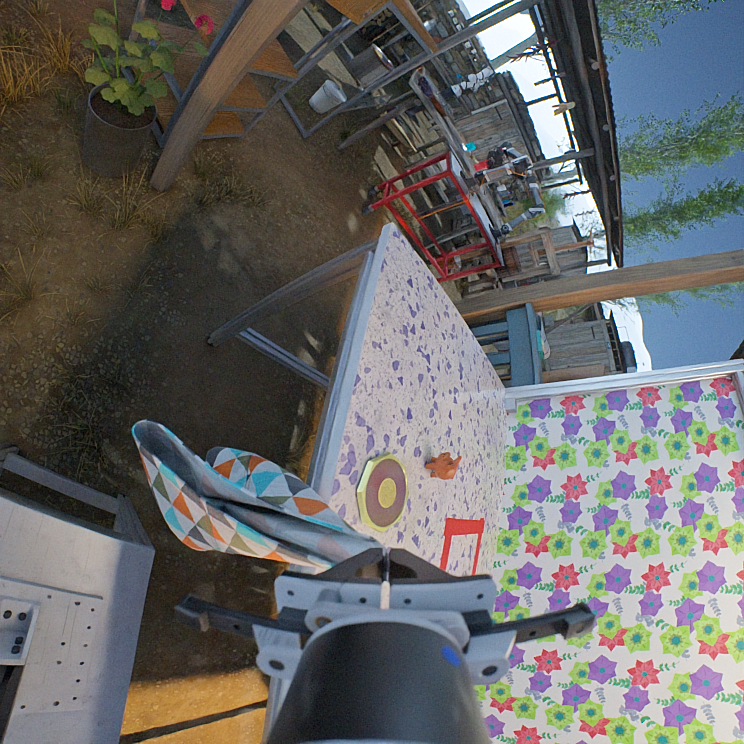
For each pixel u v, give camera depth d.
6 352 0.393
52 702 0.144
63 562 0.236
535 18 1.853
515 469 0.863
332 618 0.077
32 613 0.169
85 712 0.171
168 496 0.251
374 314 0.389
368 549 0.162
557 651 0.507
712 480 0.438
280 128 1.246
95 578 0.269
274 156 1.218
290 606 0.094
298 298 0.641
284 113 1.268
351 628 0.066
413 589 0.094
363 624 0.067
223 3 0.430
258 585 0.953
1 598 0.146
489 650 0.070
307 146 1.423
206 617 0.084
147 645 0.544
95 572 0.272
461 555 0.556
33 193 0.402
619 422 0.697
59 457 0.499
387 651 0.054
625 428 0.677
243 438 1.033
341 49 1.907
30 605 0.172
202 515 0.231
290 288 0.624
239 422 1.028
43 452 0.462
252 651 0.835
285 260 1.268
